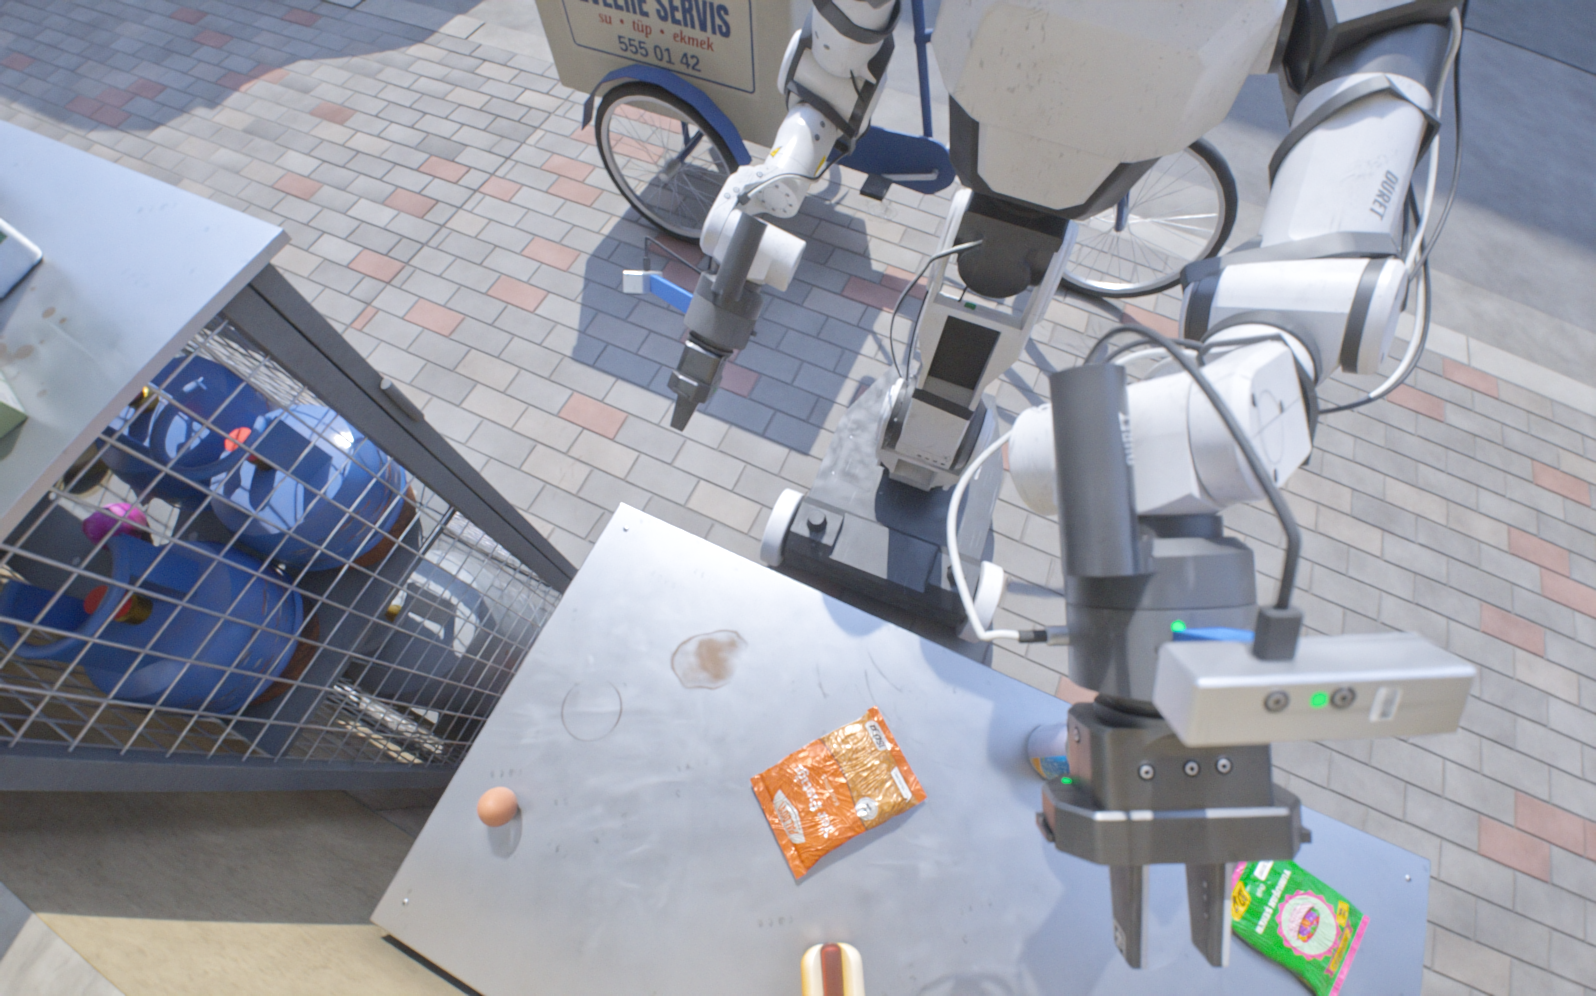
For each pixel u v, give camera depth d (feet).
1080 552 0.878
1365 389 6.238
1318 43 1.446
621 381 6.133
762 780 2.241
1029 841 2.198
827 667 2.447
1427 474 5.830
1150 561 0.880
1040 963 2.041
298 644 2.473
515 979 2.001
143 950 1.455
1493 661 5.068
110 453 2.337
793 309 6.535
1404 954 2.038
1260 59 1.587
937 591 4.601
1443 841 4.495
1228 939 0.921
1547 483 5.812
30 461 1.278
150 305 1.463
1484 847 4.462
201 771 1.988
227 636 2.096
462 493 2.759
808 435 5.903
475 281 6.660
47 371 1.380
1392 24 1.338
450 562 3.746
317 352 1.853
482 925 2.064
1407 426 6.058
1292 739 0.616
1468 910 4.285
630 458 5.778
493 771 2.270
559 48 5.687
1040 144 1.918
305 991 1.649
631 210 7.125
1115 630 0.916
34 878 1.455
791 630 2.506
